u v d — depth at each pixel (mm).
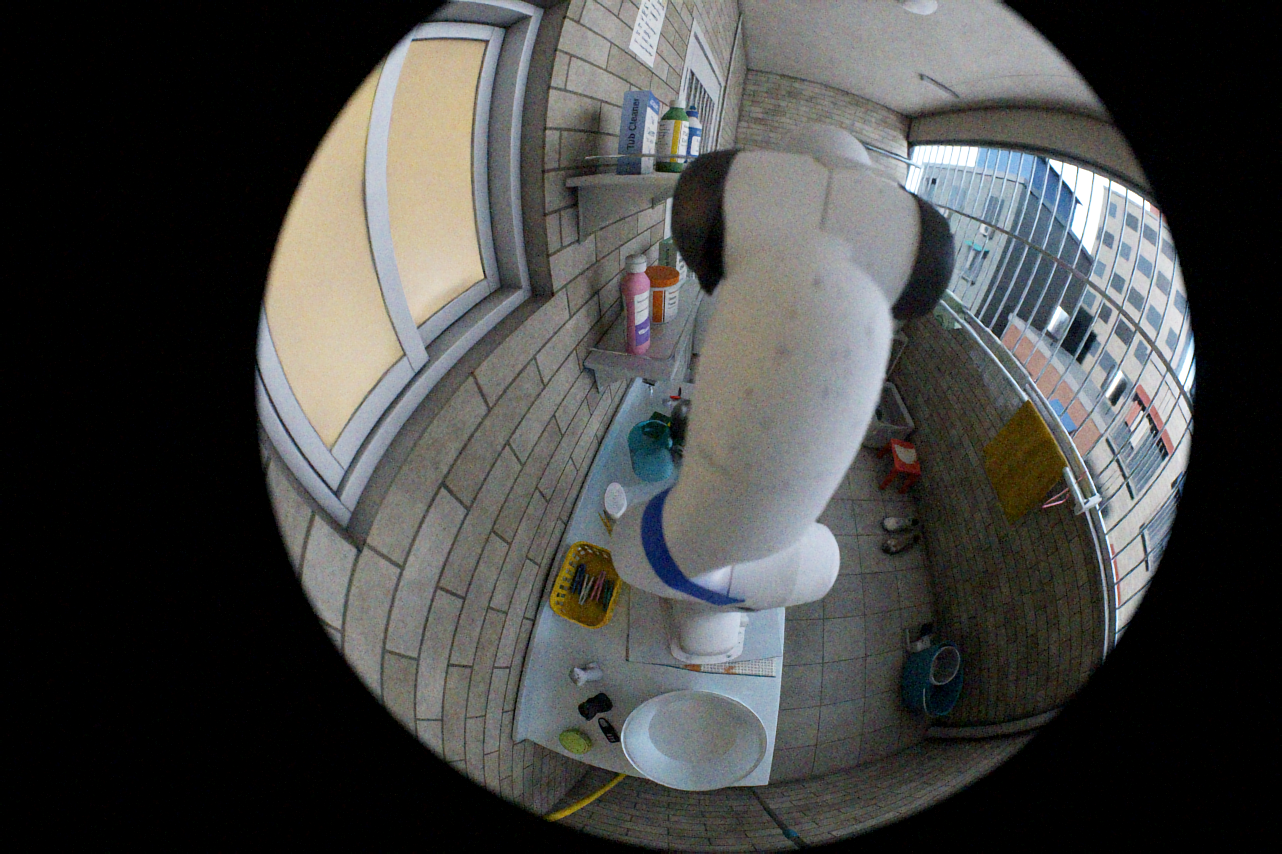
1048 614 343
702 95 873
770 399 120
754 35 1020
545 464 444
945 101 1042
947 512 1334
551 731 185
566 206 356
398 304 157
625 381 855
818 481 140
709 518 171
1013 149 737
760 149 2334
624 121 294
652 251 853
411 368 191
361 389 122
